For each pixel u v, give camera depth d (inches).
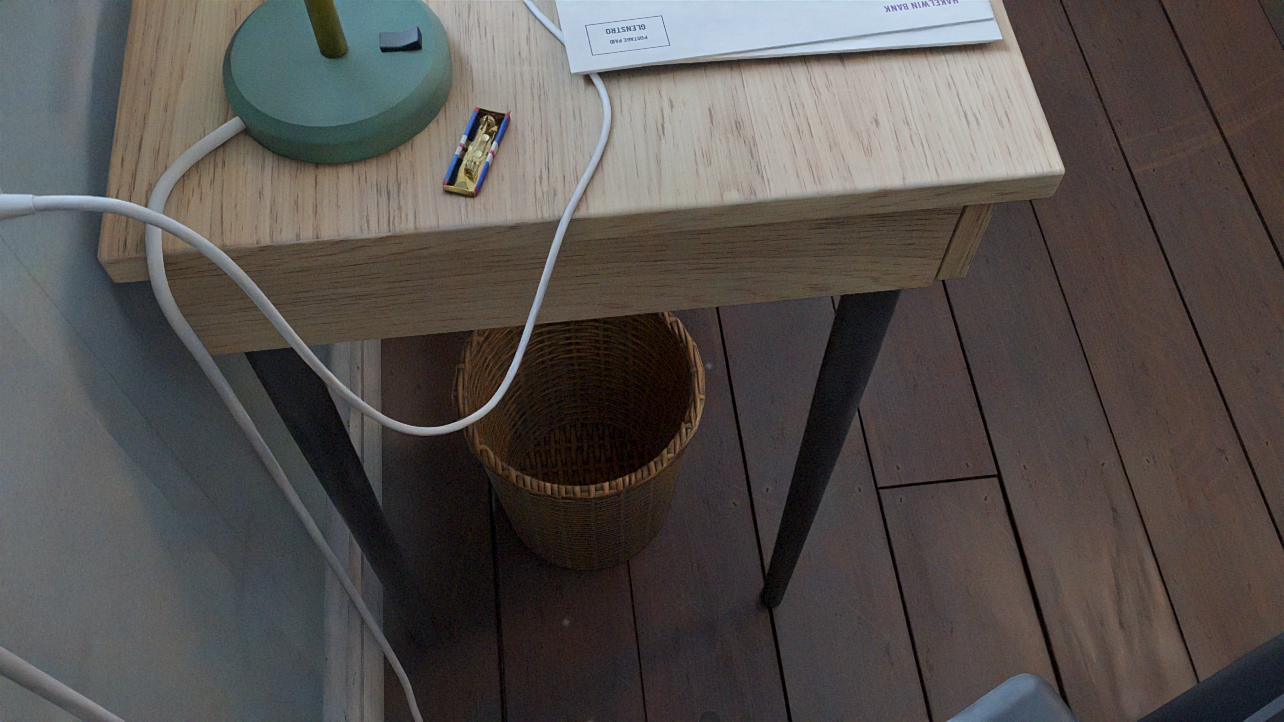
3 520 18.89
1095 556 49.19
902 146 22.53
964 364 53.75
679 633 47.51
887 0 24.00
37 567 19.90
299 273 23.56
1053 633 47.55
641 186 22.02
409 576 41.10
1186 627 47.74
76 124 23.43
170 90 23.14
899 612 48.02
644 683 46.50
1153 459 51.43
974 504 50.35
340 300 24.56
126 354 24.89
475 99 23.06
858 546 49.39
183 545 27.26
